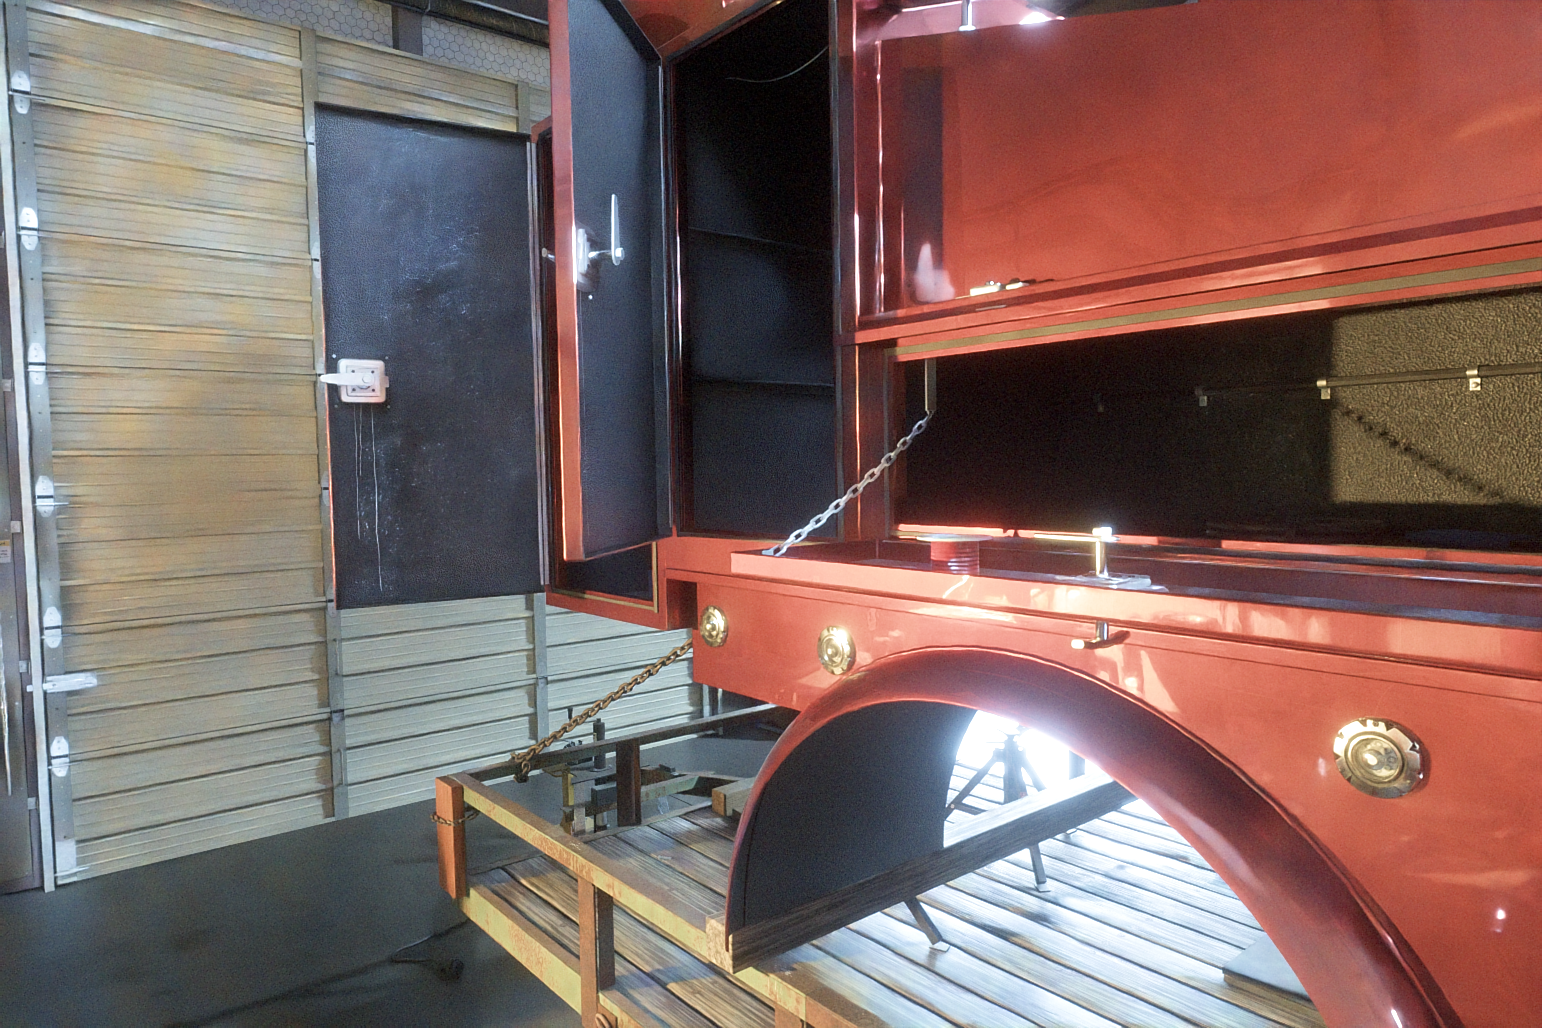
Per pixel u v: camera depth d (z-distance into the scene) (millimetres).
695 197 2001
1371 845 1051
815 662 1733
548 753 3447
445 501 2280
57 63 4365
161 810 4709
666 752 6310
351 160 2151
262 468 4942
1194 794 1138
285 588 5024
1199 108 1155
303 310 5037
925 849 2275
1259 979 2443
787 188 2154
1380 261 924
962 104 1424
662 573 2002
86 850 4525
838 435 1574
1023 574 1256
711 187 2025
